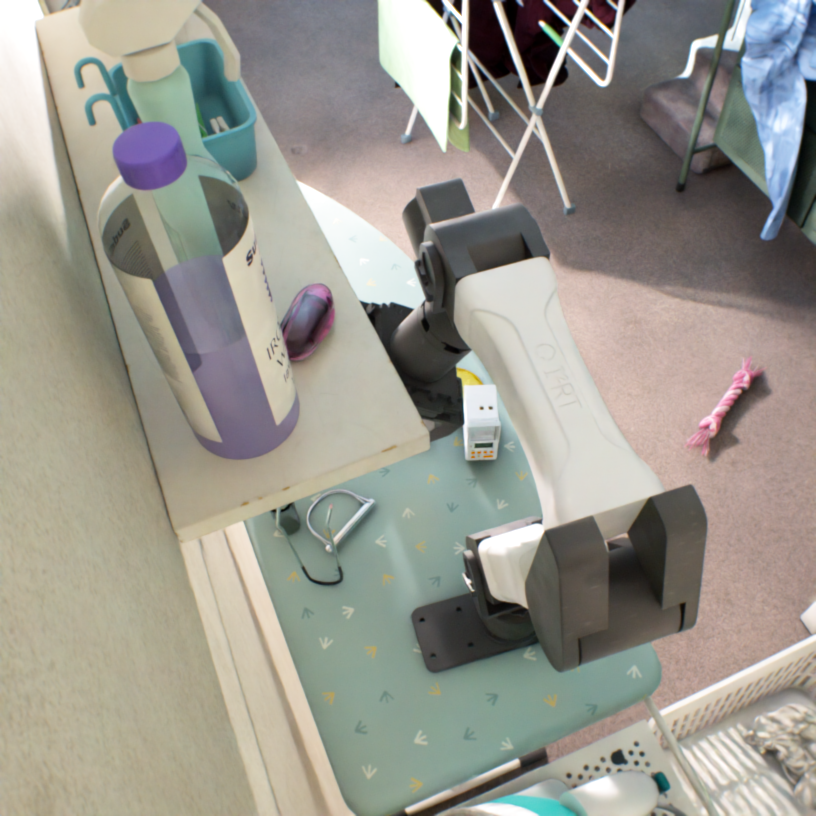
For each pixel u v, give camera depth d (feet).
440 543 3.013
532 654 2.770
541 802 1.986
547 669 2.739
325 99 9.052
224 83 2.522
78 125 2.638
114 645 0.972
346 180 8.293
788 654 4.681
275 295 2.173
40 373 1.122
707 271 7.359
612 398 6.680
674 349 6.909
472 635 2.784
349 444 1.910
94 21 1.446
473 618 2.817
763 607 5.662
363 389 1.991
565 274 7.433
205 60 2.544
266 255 2.255
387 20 6.963
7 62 1.907
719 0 9.739
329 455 1.897
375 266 3.775
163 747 1.010
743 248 7.487
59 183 2.104
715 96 8.028
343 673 2.774
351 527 3.025
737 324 7.014
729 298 7.175
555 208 7.900
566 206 7.746
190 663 1.424
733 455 6.328
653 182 8.025
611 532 1.628
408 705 2.704
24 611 0.714
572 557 1.448
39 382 1.097
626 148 8.320
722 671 5.443
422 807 5.031
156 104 1.608
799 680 5.247
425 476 3.167
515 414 1.709
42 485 0.926
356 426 1.935
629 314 7.141
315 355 2.056
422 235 2.116
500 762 2.608
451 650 2.761
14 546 0.754
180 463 1.909
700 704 4.703
